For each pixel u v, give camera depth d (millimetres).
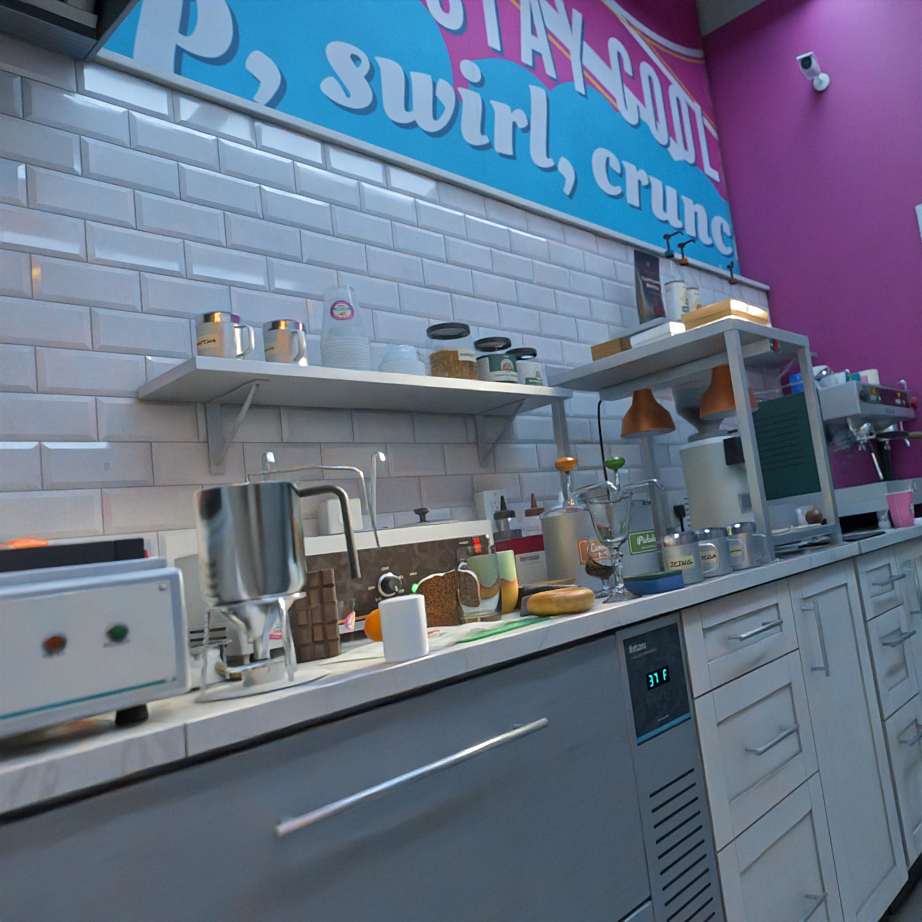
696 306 2679
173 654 720
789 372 3396
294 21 1877
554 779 1027
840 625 1835
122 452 1308
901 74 3124
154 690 704
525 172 2463
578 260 2412
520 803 975
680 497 2616
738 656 1442
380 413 1731
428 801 873
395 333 1804
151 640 708
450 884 875
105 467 1284
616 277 2563
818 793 1586
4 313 1213
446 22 2303
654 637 1253
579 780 1063
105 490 1280
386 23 2112
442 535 1462
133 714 719
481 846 917
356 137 1960
